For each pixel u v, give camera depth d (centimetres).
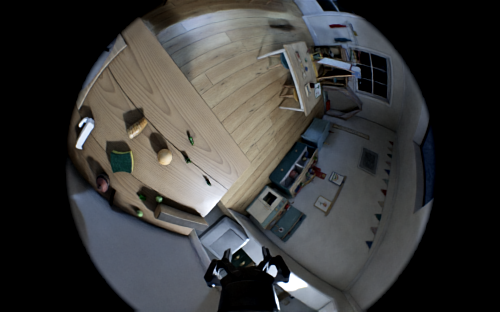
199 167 43.5
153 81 20.1
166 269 22.4
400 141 102.1
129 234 20.4
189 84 28.4
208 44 67.6
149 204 32.9
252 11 55.1
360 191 149.5
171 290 14.8
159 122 27.5
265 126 163.5
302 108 133.2
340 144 224.3
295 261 141.1
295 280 77.7
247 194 198.4
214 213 93.4
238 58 94.6
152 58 15.1
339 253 112.3
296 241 163.3
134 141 23.5
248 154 164.0
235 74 103.3
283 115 179.0
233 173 55.9
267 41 98.7
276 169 219.1
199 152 41.1
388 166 126.1
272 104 154.8
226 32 67.2
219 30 61.8
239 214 201.3
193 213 49.0
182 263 31.7
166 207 36.5
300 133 236.5
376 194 124.5
